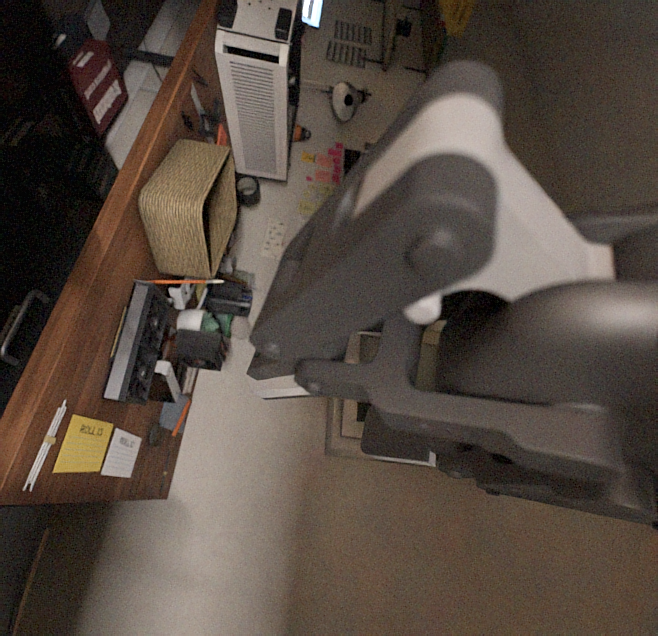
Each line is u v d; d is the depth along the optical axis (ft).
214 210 2.946
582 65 5.840
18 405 1.423
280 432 3.622
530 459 0.198
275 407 3.723
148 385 2.218
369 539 3.324
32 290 1.681
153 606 2.897
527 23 7.704
